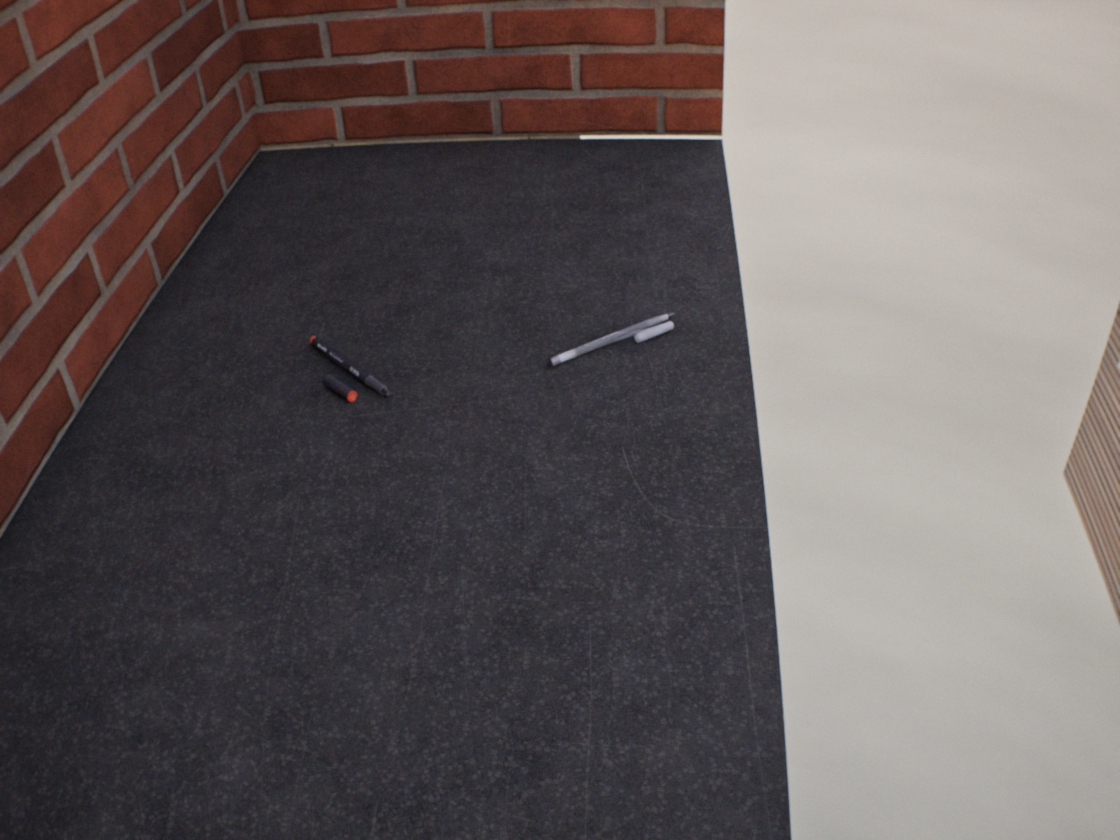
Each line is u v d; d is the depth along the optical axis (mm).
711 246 1098
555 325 995
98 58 922
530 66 1273
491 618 718
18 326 822
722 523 777
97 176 943
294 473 849
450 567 758
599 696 662
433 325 1007
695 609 714
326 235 1169
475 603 730
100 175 949
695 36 1226
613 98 1293
